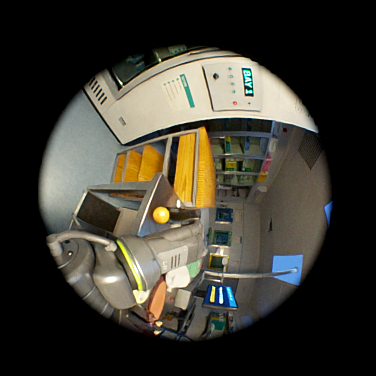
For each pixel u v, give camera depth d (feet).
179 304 1.210
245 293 6.190
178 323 3.060
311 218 2.276
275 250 5.280
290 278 2.270
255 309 3.582
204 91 1.268
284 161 5.067
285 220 4.875
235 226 11.077
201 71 0.904
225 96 1.212
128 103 1.588
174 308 3.146
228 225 11.448
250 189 9.509
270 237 6.743
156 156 2.955
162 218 0.813
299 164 3.340
